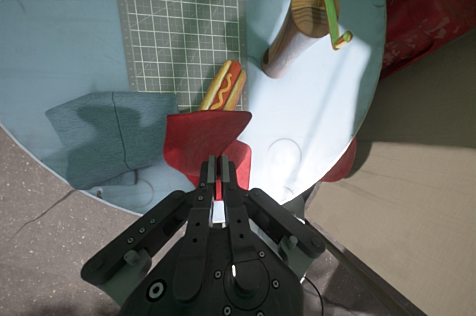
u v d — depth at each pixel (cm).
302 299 7.4
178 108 30.5
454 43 74.0
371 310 152.5
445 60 74.2
